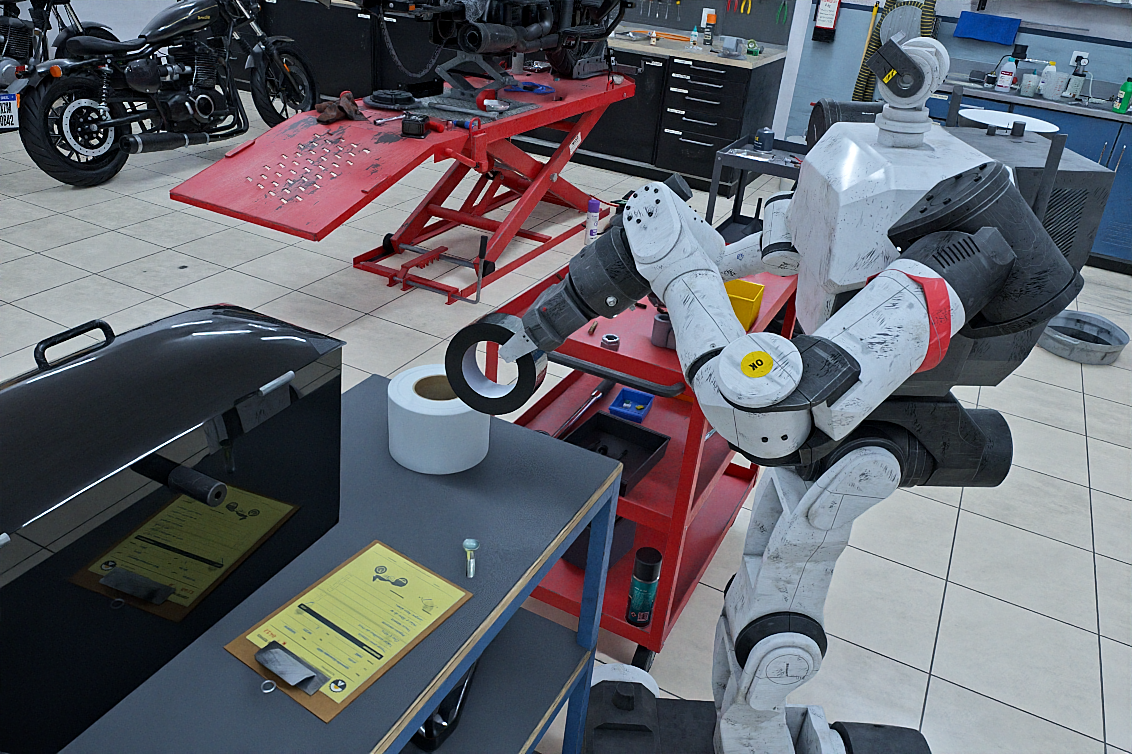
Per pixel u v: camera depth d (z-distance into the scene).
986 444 1.158
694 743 1.704
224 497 0.843
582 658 1.486
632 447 2.075
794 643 1.277
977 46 5.400
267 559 1.028
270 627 0.972
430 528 1.156
